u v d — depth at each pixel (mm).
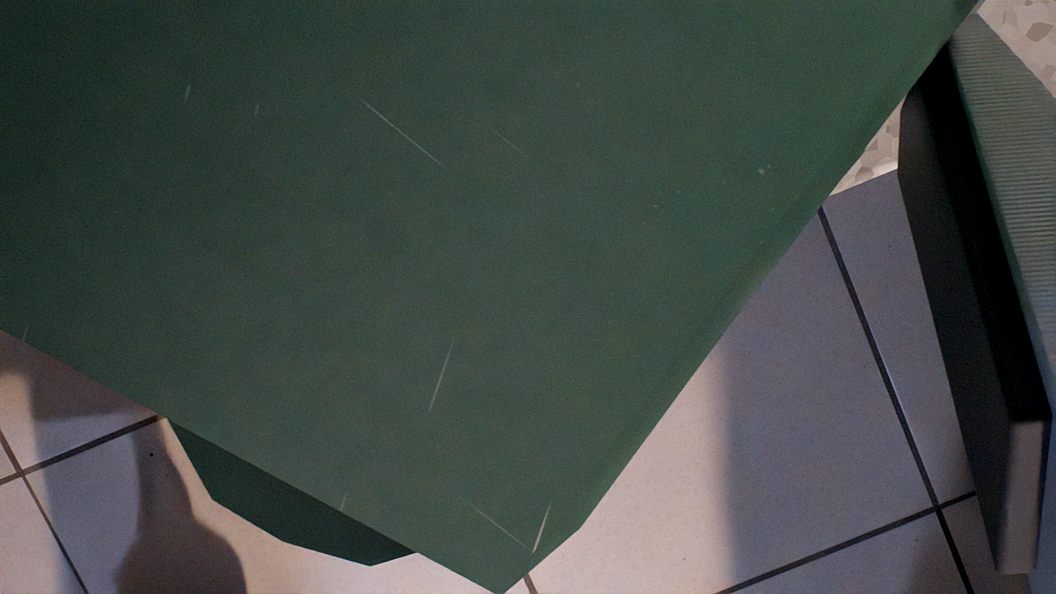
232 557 1273
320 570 1278
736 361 1253
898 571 1300
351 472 122
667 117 117
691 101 117
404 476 123
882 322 1251
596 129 117
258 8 113
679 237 120
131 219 117
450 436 122
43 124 115
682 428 1264
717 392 1258
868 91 117
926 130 138
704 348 131
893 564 1298
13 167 115
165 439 1248
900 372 1261
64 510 1258
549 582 1289
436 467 123
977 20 143
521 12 115
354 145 116
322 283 119
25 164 115
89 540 1264
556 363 122
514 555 125
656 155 118
